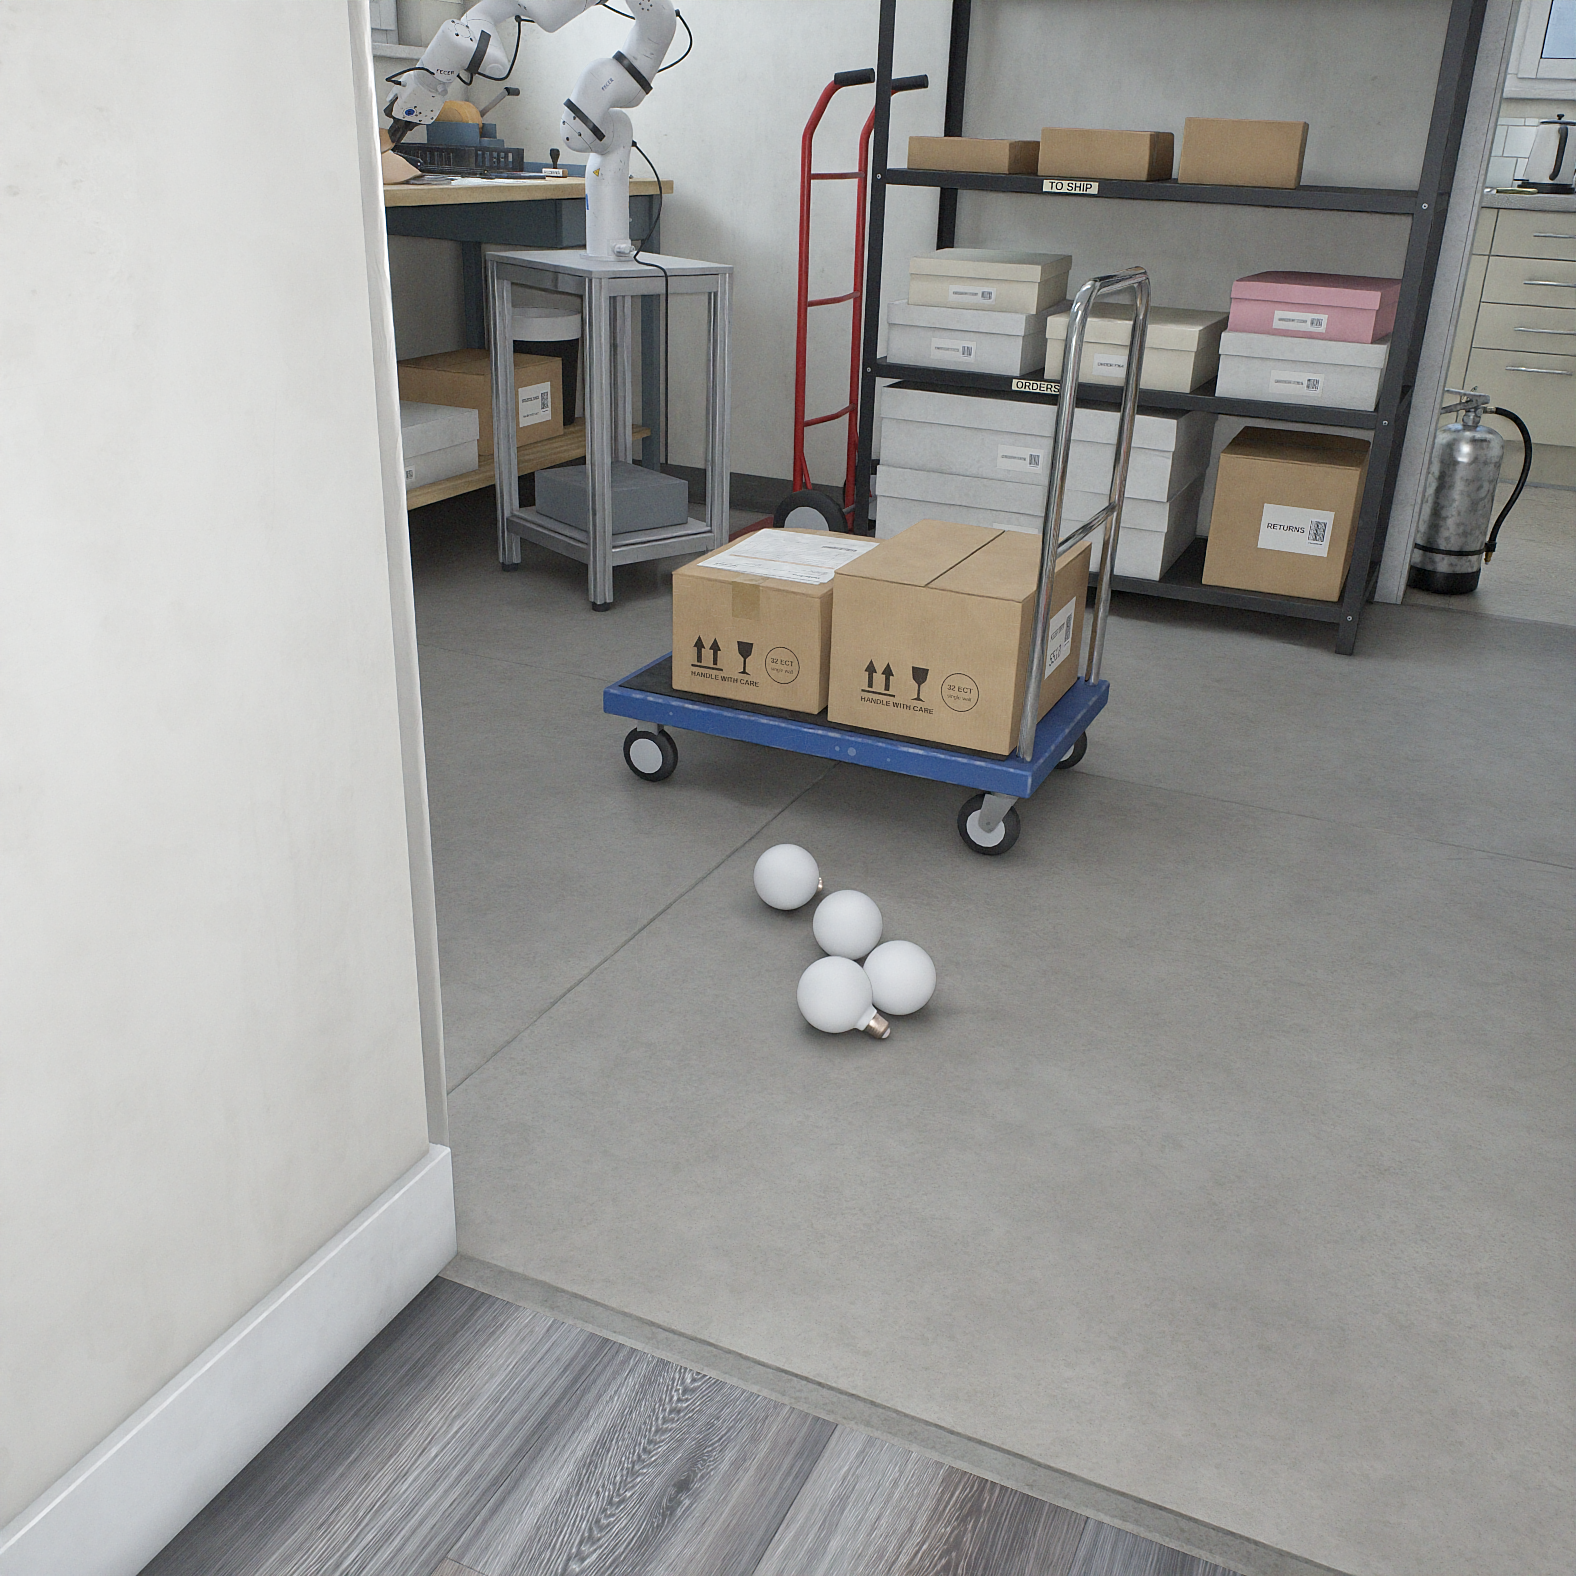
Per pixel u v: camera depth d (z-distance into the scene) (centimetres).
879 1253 156.4
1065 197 384.7
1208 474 393.8
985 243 396.5
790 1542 124.3
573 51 423.9
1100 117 375.0
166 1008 112.4
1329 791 272.1
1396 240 358.2
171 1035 113.4
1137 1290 152.8
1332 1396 141.0
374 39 413.3
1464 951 219.9
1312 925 225.4
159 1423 118.3
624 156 338.9
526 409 411.3
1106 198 380.9
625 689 257.5
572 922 217.6
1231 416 386.6
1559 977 214.0
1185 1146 174.9
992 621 229.5
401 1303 146.2
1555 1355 146.9
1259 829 255.9
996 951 214.6
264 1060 123.4
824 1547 123.9
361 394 118.7
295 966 124.7
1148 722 300.5
